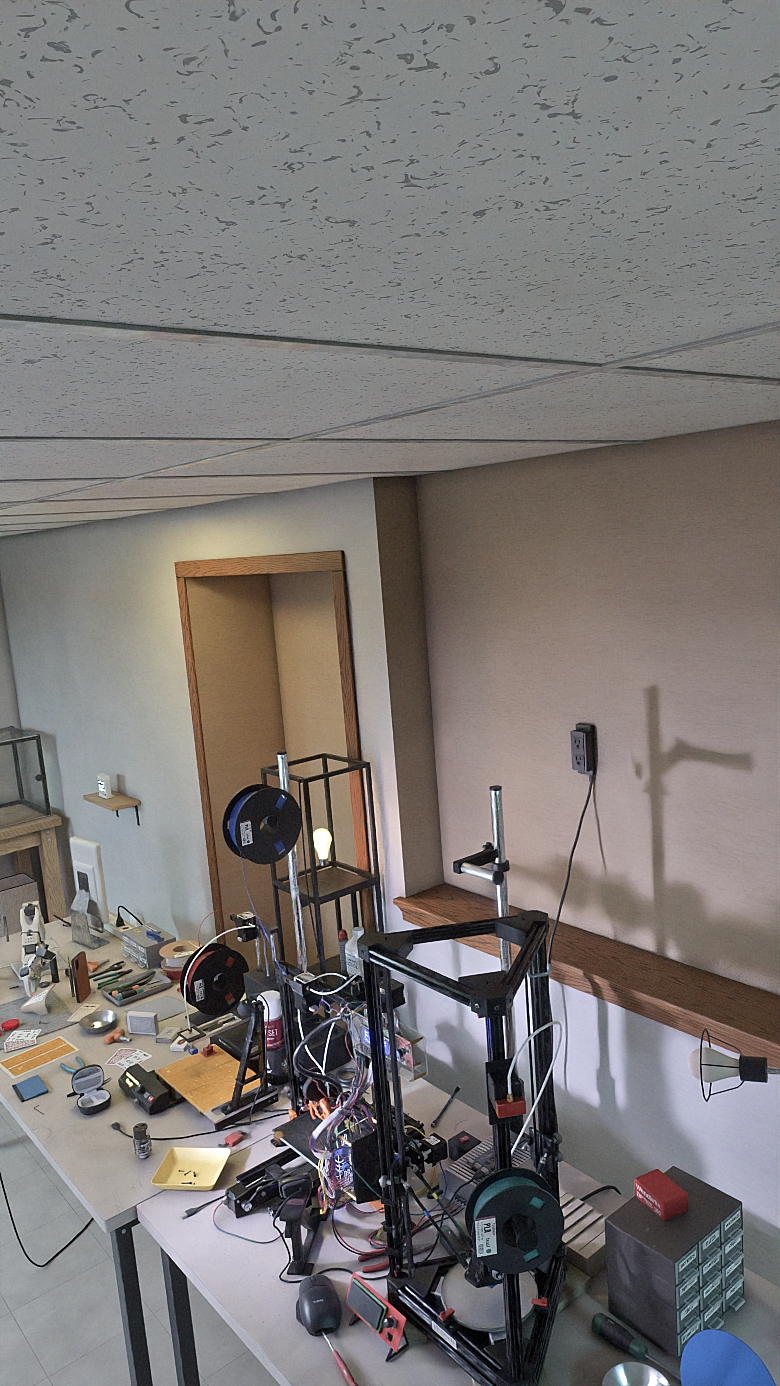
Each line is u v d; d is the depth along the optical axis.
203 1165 2.206
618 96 0.386
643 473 2.076
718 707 2.027
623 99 0.389
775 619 1.895
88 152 0.400
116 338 0.737
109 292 0.610
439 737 2.745
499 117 0.397
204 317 0.693
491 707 2.559
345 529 2.681
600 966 2.222
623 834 2.281
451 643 2.641
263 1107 2.378
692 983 2.107
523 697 2.462
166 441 1.384
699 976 2.136
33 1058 2.748
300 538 2.859
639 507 2.098
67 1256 3.008
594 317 0.795
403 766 2.699
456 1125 2.285
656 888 2.231
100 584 4.062
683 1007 2.006
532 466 2.314
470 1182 2.005
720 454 1.929
